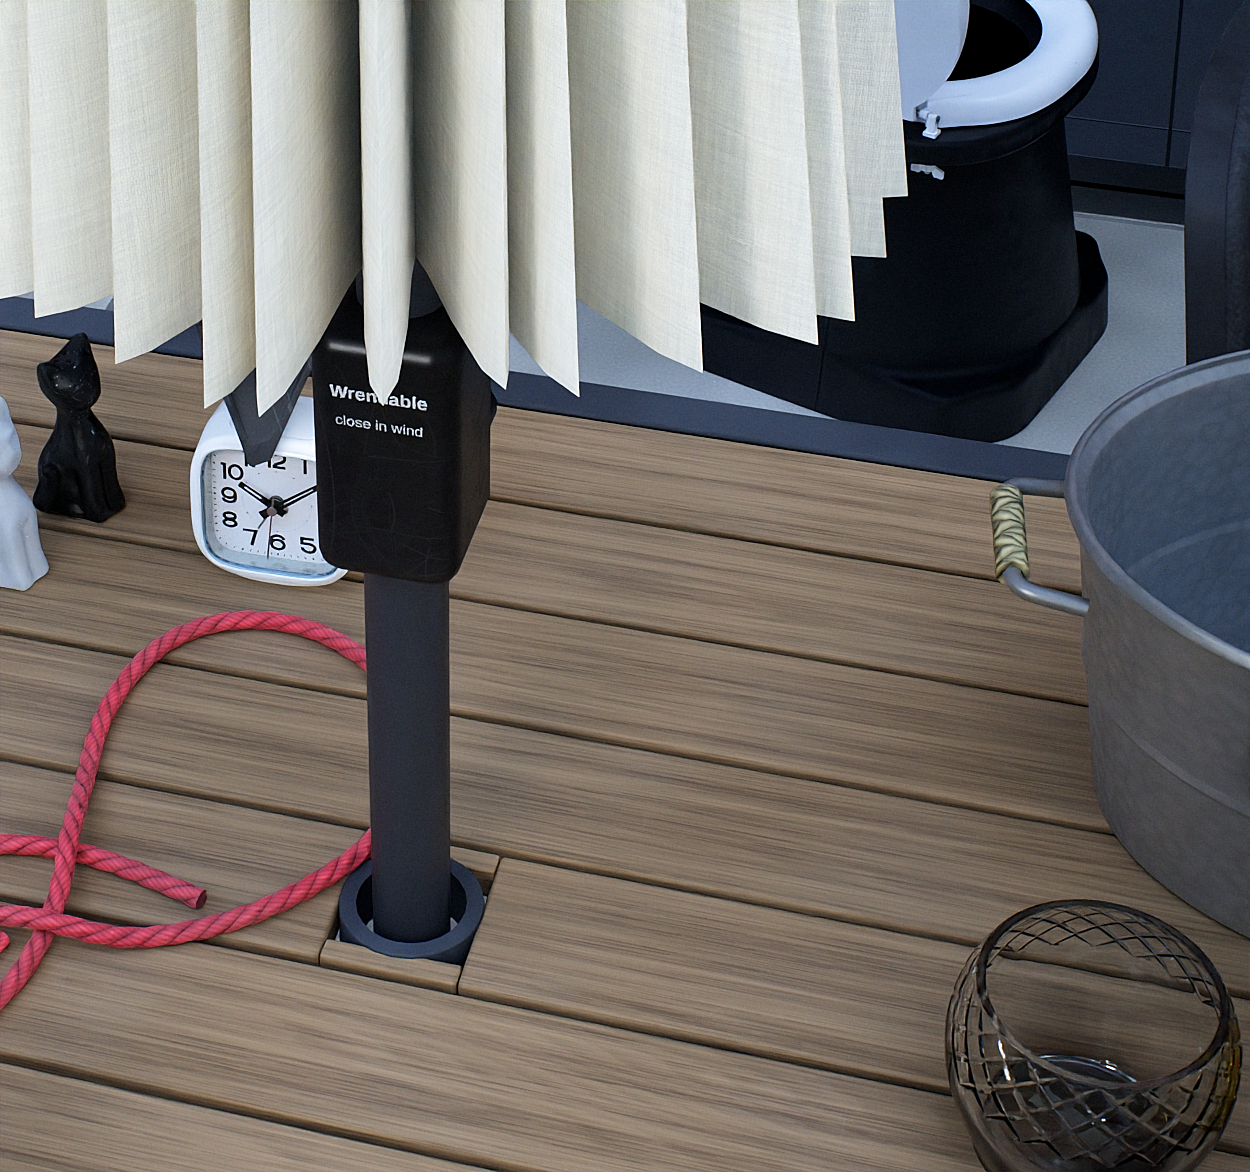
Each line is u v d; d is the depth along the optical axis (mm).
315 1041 1243
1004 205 2778
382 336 895
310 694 1440
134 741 1411
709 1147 1191
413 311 1099
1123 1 3675
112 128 886
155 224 917
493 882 1327
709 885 1323
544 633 1480
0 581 1513
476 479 1159
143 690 1444
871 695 1436
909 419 2825
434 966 1280
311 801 1373
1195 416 1369
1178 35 3595
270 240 880
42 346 1715
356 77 953
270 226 878
